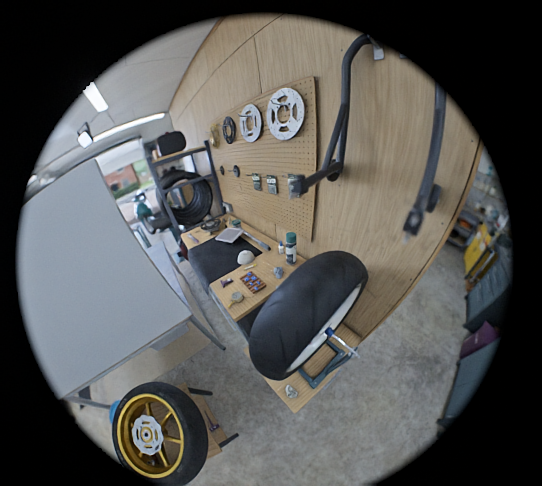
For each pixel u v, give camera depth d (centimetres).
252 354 44.4
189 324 141.5
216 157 124.5
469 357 62.7
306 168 63.4
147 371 104.1
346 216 62.2
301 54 30.4
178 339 129.4
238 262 104.6
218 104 82.8
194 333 133.8
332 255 46.1
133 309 61.9
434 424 49.2
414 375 89.3
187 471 29.5
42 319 27.8
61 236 29.5
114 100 75.0
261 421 90.5
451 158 20.8
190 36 38.4
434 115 16.5
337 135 37.3
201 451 39.7
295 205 82.0
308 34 22.3
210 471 56.9
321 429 79.6
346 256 46.3
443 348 94.6
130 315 61.8
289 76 40.7
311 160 59.0
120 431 37.1
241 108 69.1
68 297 36.8
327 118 43.7
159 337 81.8
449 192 25.8
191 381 117.6
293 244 86.3
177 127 172.4
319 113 44.5
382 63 17.9
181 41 40.6
